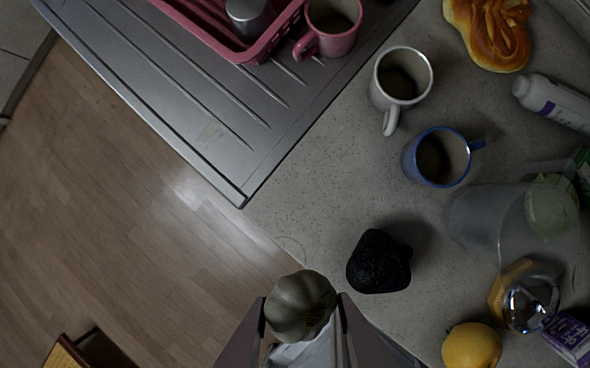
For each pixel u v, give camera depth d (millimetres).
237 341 171
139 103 502
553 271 427
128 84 507
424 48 469
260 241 1347
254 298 1349
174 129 500
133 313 1393
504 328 430
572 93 401
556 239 451
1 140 1463
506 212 459
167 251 1378
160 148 1381
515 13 412
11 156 1455
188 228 1371
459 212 465
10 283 1460
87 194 1411
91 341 1415
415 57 397
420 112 469
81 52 512
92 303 1411
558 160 451
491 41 422
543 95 404
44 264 1435
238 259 1354
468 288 463
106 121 1403
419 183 434
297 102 486
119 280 1398
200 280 1367
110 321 1404
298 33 486
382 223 473
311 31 407
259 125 490
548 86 402
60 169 1425
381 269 397
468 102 464
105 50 511
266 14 426
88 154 1411
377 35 474
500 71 451
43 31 1283
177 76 500
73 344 1186
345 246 477
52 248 1430
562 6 428
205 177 494
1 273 1466
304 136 483
